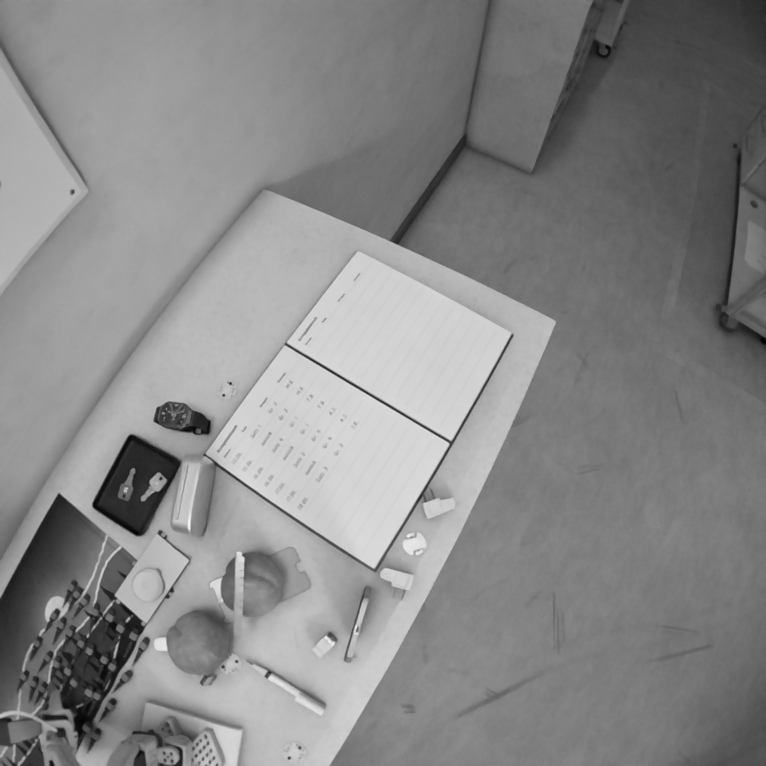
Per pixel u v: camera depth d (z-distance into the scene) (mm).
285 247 827
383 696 1316
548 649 1363
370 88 1050
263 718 555
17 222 427
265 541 646
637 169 2130
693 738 1211
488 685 1325
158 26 468
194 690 565
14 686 544
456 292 794
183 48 524
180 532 599
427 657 1362
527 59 1591
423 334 752
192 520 598
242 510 662
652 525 1504
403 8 966
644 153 2180
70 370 631
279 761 532
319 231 840
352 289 782
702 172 2154
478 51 1639
